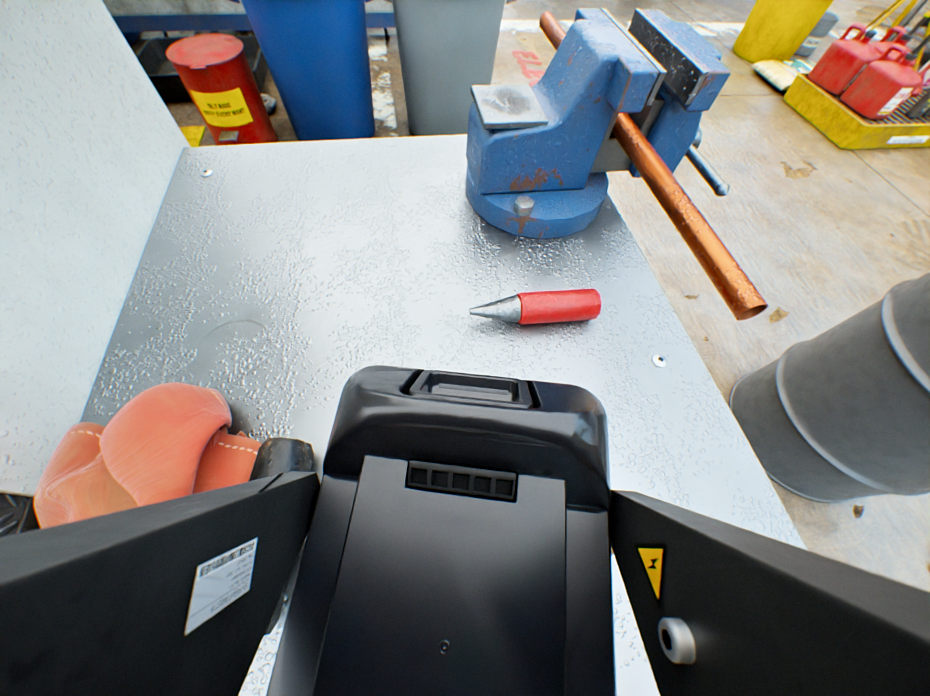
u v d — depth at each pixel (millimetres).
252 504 63
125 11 2092
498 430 72
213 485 252
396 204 456
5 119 266
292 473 88
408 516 76
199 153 490
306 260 401
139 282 374
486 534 74
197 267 388
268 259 399
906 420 753
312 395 321
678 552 60
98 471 237
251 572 63
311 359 339
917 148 2180
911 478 823
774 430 1037
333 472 87
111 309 346
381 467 80
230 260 395
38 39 298
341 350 345
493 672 64
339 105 1634
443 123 1779
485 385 97
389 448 79
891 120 2046
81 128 333
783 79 2408
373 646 66
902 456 794
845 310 1468
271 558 70
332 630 68
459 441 75
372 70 2304
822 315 1447
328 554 80
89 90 347
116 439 233
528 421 72
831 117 2136
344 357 342
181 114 1947
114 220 362
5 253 257
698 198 1795
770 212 1770
